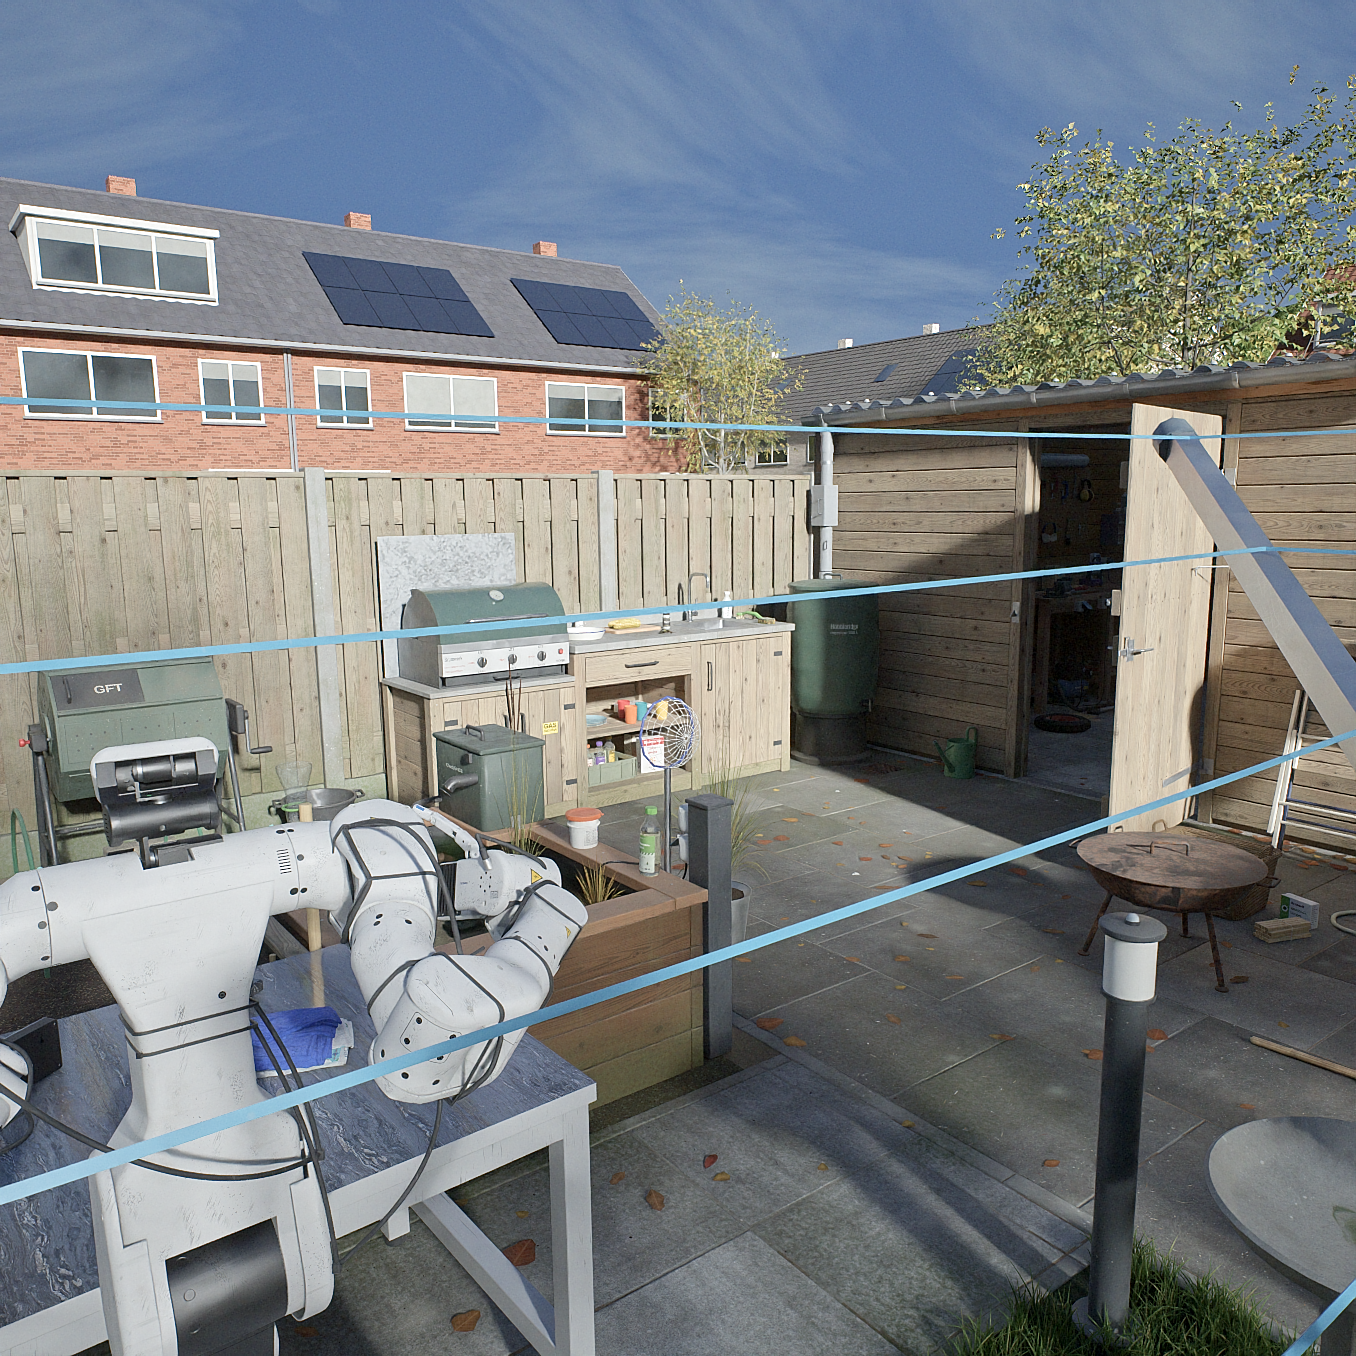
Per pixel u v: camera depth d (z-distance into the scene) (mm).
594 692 6474
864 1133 2869
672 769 6361
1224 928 4201
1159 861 3791
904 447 6857
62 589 4802
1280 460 5066
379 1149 1589
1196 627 5286
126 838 1156
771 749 6625
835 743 6856
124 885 1130
